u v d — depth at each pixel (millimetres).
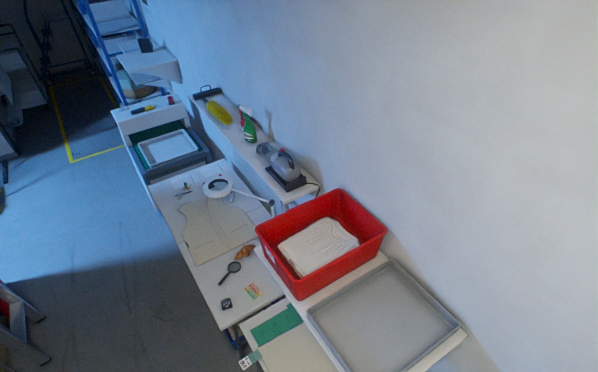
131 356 2599
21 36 5858
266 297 2100
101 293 2996
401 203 1325
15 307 2578
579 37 669
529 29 736
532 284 973
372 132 1306
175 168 3148
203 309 2869
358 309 1370
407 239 1381
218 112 2229
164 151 3220
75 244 3401
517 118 829
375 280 1466
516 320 1072
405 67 1055
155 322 2793
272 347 1810
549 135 784
